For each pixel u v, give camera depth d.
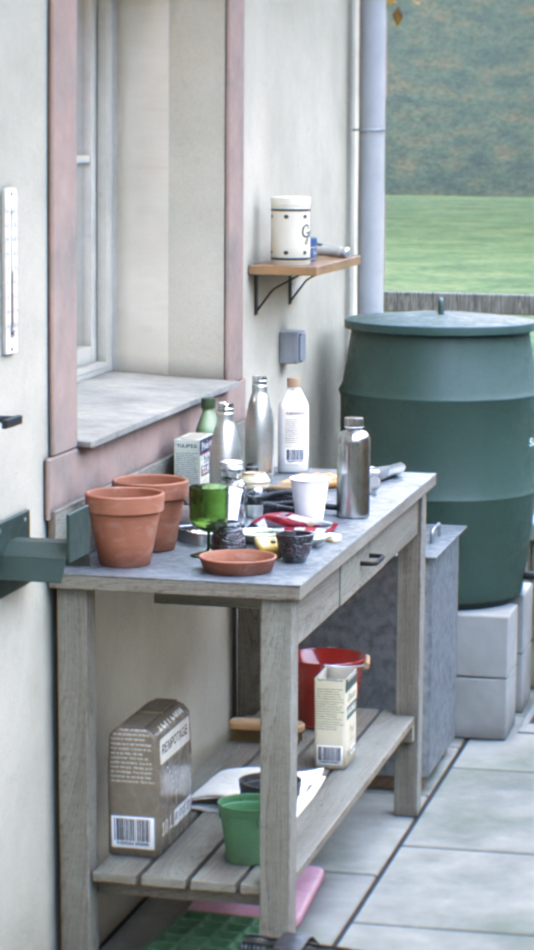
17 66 4.418
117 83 5.944
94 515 4.745
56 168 4.626
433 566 6.272
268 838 4.694
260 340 6.347
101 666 5.084
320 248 6.554
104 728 5.121
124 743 4.865
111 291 6.008
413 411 6.803
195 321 5.982
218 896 4.799
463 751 6.772
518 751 6.772
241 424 6.091
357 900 5.456
